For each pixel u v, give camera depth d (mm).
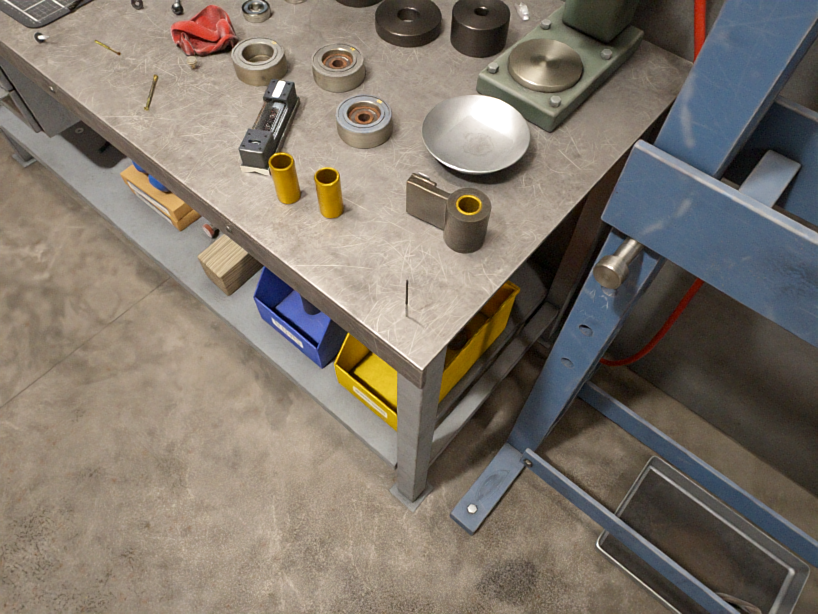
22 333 1665
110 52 940
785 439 1406
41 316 1694
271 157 743
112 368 1615
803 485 1471
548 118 845
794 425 1355
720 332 1315
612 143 857
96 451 1497
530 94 856
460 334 1422
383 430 1312
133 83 904
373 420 1324
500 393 1597
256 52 926
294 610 1322
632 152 634
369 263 741
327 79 883
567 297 1473
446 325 697
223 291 1477
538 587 1355
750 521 1438
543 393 1178
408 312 705
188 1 1013
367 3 1009
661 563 1224
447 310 708
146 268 1785
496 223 777
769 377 1307
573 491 1283
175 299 1731
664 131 611
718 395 1461
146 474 1470
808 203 718
